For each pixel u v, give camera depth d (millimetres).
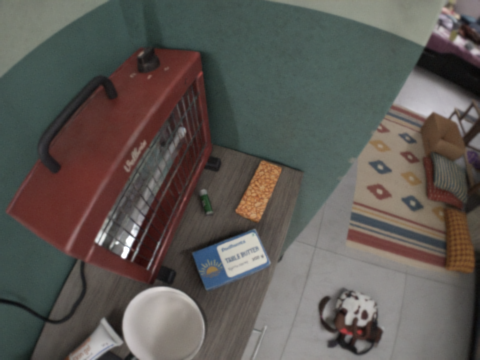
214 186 439
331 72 273
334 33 230
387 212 1298
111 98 226
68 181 172
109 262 199
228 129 447
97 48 284
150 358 230
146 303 292
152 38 324
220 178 448
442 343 831
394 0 169
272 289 1089
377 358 856
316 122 352
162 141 406
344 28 220
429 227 1228
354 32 218
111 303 319
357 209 1315
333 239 1224
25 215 154
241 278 349
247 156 476
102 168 179
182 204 370
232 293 337
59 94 254
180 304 317
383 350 875
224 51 306
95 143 194
